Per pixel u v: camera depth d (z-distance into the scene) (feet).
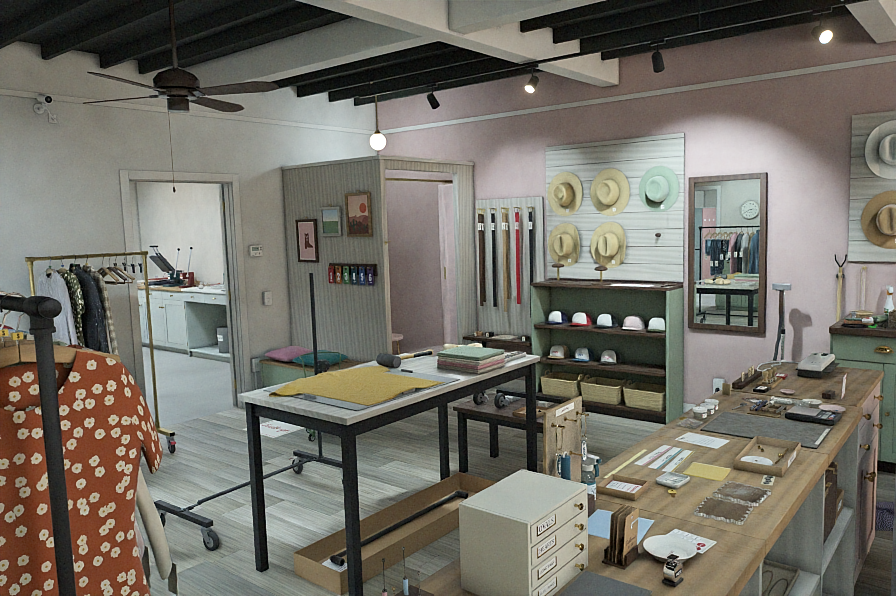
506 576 4.508
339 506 13.536
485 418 14.633
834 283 16.153
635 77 18.630
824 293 16.306
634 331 18.449
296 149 22.053
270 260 21.456
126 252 16.656
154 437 4.455
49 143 16.406
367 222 19.471
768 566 7.490
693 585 4.716
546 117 20.441
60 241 16.688
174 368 27.495
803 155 16.286
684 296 18.404
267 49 16.633
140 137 18.106
